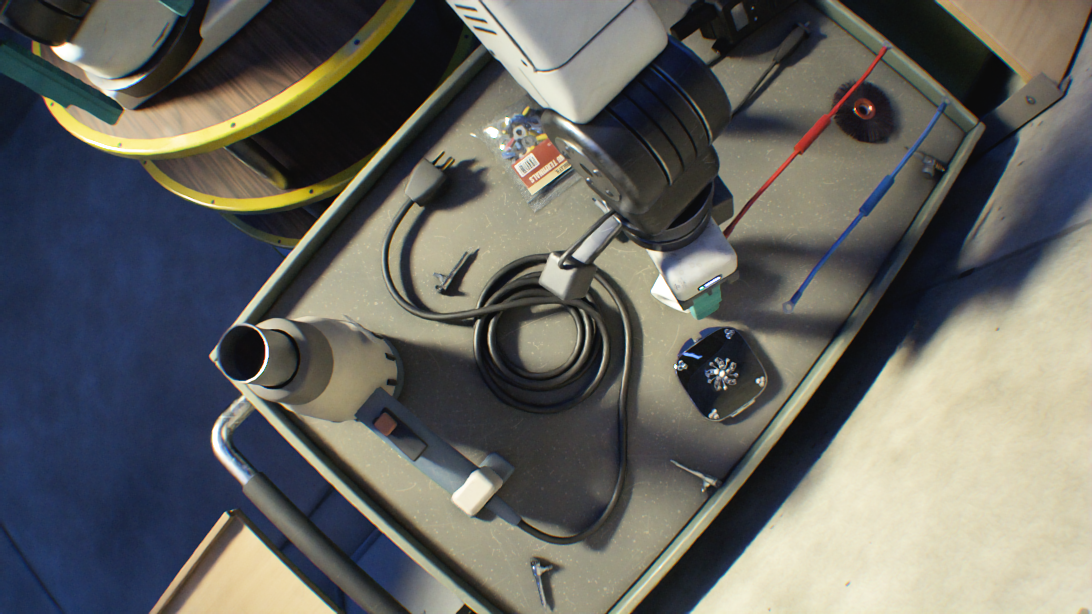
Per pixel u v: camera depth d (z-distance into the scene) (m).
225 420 0.607
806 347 0.606
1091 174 0.408
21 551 1.456
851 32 0.649
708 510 0.569
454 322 0.624
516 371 0.608
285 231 1.081
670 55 0.316
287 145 0.858
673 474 0.596
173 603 0.652
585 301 0.622
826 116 0.559
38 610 1.428
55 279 1.565
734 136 0.639
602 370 0.603
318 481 1.458
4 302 1.566
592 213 0.633
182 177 0.860
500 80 0.658
